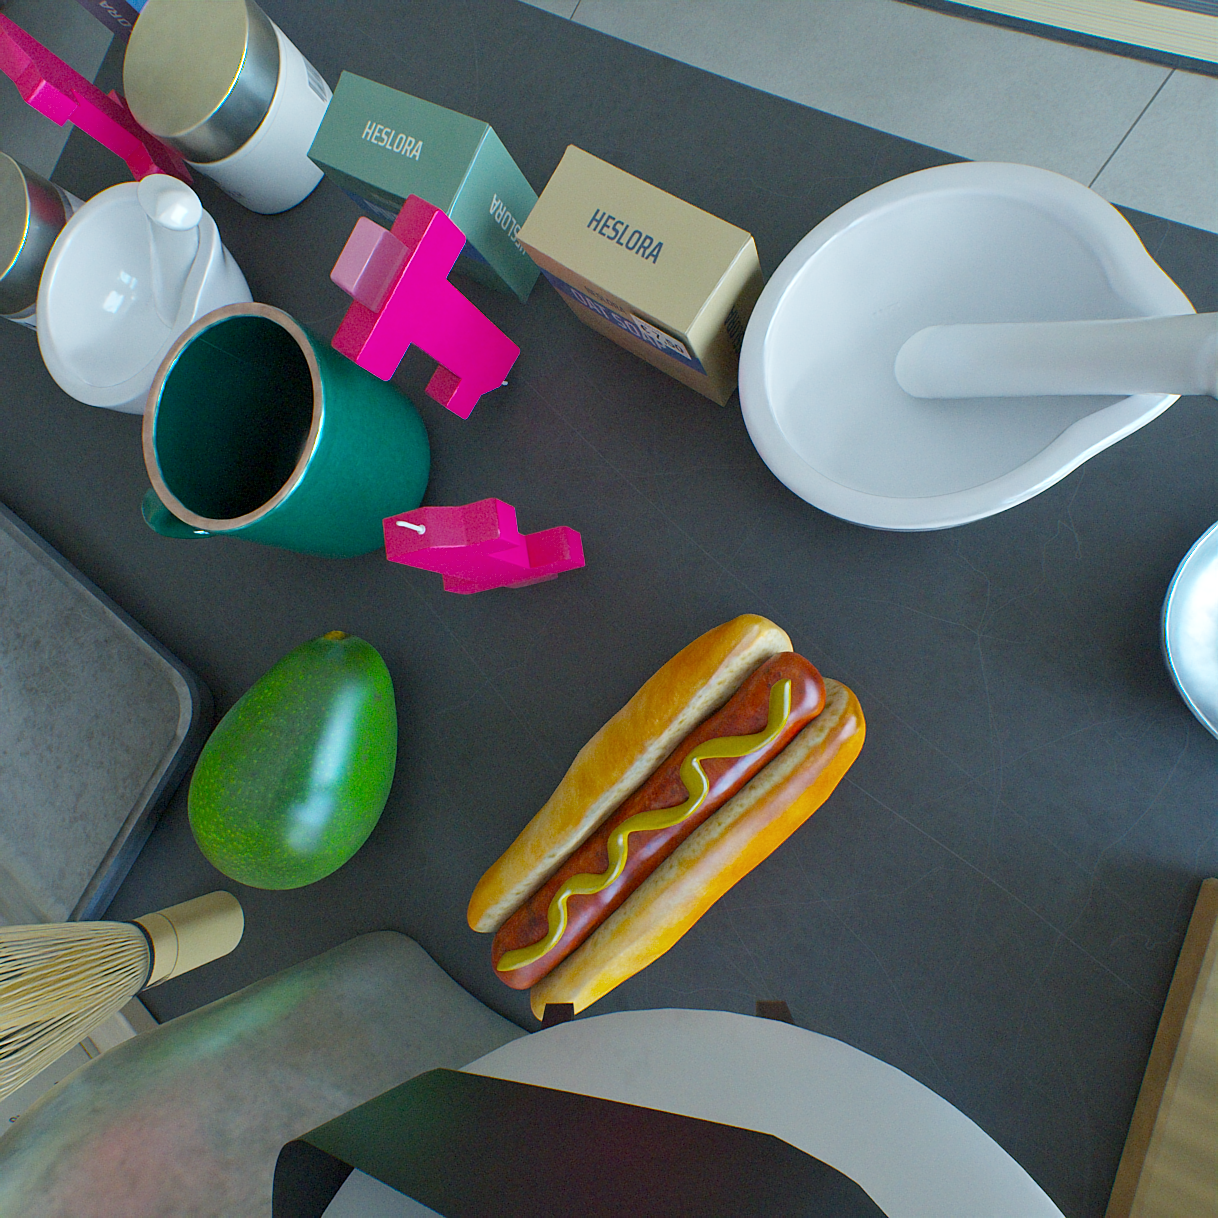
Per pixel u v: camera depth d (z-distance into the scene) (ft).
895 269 0.720
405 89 1.096
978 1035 0.716
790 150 0.867
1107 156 3.090
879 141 0.830
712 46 3.796
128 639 1.106
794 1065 0.211
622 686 0.882
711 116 0.909
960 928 0.728
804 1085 0.202
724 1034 0.224
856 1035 0.754
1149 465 0.707
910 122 3.392
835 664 0.792
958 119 3.317
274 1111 0.655
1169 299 0.567
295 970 0.829
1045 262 0.652
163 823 1.142
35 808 1.229
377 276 0.718
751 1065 0.207
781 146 0.872
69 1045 0.835
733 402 0.863
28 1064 0.776
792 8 3.656
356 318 0.754
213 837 0.814
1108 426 0.573
